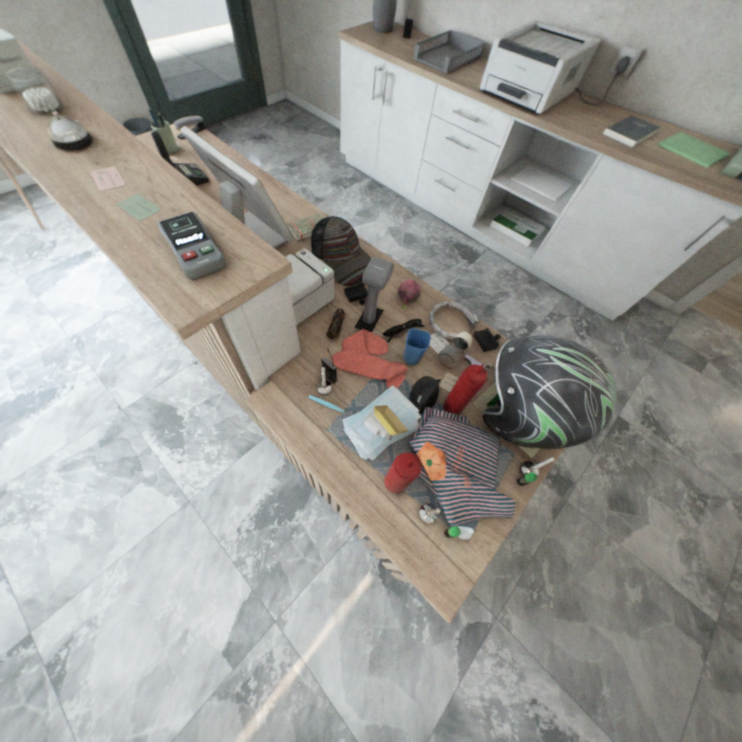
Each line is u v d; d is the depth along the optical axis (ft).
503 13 6.124
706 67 4.969
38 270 6.741
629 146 5.065
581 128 5.308
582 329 6.629
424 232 7.936
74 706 3.644
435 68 6.251
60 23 7.007
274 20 9.568
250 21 9.146
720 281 6.171
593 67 5.722
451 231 8.003
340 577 4.307
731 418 5.760
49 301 6.363
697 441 5.514
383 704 3.730
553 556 4.547
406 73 6.542
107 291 6.559
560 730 3.711
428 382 2.875
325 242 3.525
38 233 7.272
